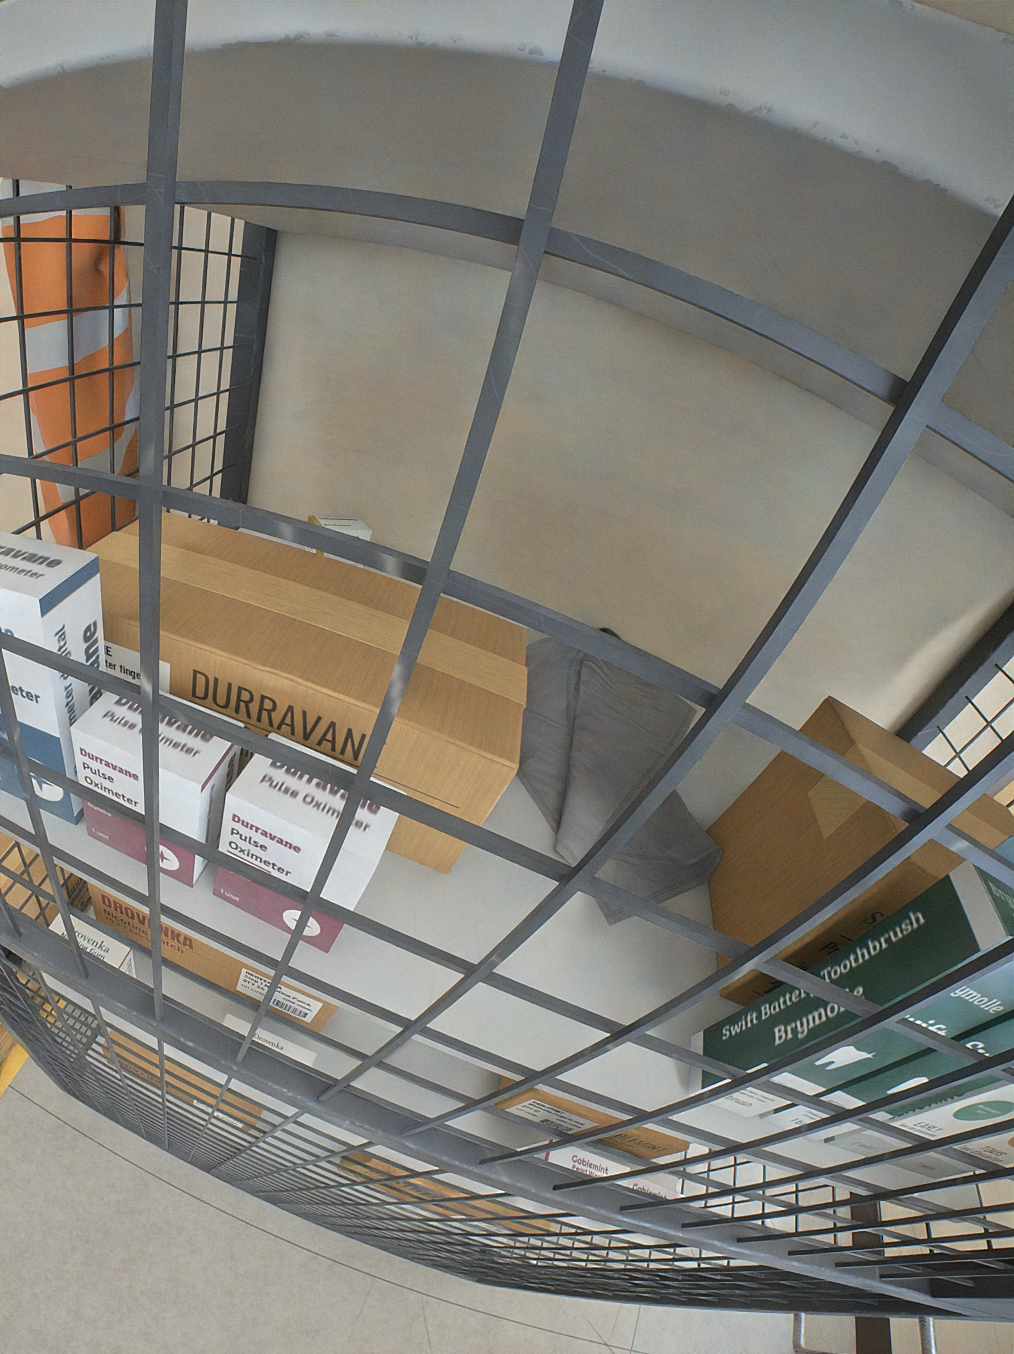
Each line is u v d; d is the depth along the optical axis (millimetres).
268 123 121
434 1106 609
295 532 86
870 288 77
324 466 645
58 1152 1005
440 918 353
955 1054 69
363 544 83
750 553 449
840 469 341
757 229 84
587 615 601
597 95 58
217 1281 853
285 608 377
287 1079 279
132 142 151
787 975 87
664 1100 263
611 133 71
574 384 449
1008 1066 59
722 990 309
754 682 60
